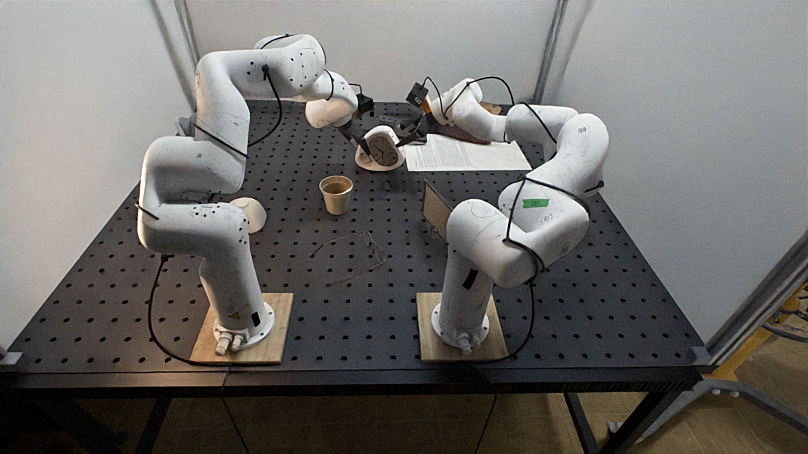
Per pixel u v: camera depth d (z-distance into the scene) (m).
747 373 1.789
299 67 0.756
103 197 1.135
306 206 1.235
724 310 0.855
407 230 1.167
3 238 0.832
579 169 0.743
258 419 1.572
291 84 0.740
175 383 0.801
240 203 1.132
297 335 0.890
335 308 0.948
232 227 0.683
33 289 0.905
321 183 1.184
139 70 1.304
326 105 1.077
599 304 0.983
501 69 1.748
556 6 1.595
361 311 0.944
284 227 1.159
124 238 1.104
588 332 0.920
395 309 0.952
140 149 1.312
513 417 1.609
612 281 1.041
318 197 1.272
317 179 1.346
